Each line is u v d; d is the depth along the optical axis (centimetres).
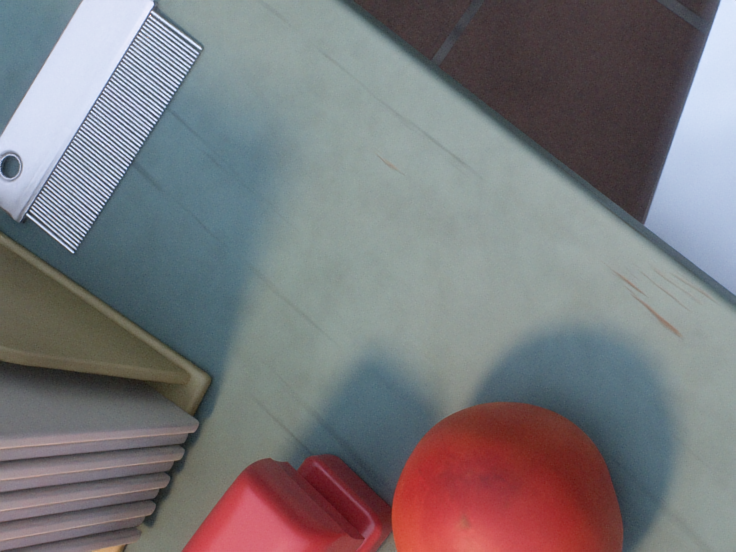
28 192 48.8
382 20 126.1
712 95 53.1
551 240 42.1
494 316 42.7
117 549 46.7
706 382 40.2
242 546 39.4
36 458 39.6
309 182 45.2
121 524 45.1
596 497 38.0
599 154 118.1
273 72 45.9
